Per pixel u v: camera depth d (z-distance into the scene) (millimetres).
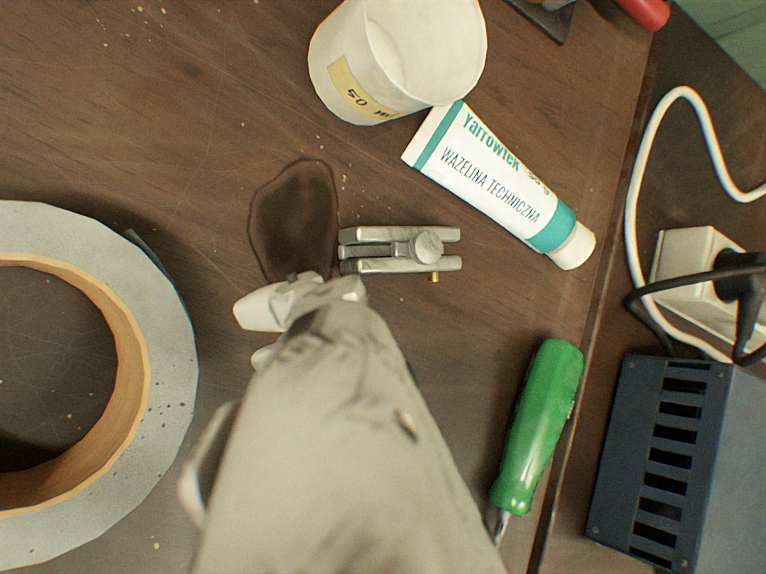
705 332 522
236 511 76
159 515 263
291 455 80
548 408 346
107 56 253
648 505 469
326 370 96
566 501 435
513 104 369
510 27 368
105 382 252
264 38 288
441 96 285
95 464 214
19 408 237
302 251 297
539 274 380
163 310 218
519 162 346
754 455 403
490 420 359
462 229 349
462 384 348
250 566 68
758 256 440
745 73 555
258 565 68
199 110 272
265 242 287
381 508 73
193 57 271
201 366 273
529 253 376
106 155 253
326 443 80
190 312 270
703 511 377
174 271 267
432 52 305
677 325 502
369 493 74
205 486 93
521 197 341
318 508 72
